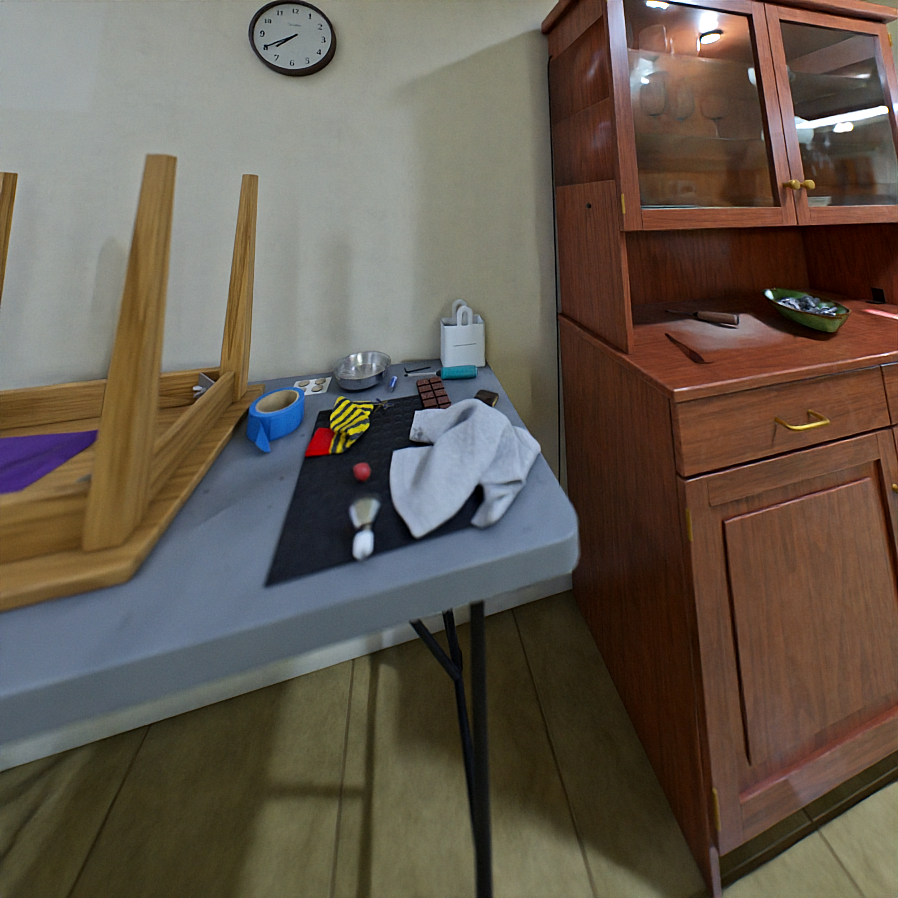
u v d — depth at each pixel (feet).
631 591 2.374
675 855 1.871
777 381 2.189
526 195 3.671
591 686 2.531
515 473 1.646
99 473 1.363
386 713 2.408
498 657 2.700
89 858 1.882
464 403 2.012
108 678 1.036
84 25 2.907
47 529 1.329
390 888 1.789
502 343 3.377
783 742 1.888
